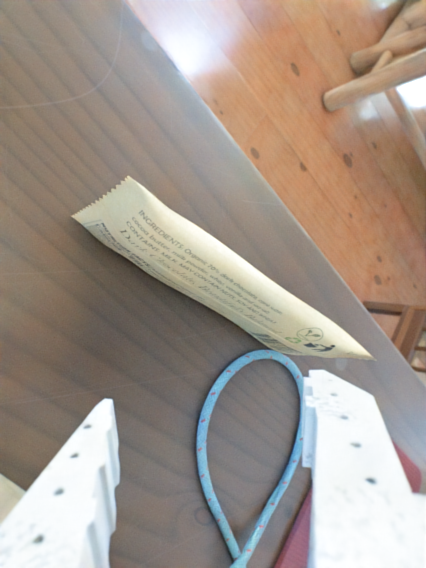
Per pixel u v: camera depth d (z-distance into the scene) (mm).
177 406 213
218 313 228
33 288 173
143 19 1019
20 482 170
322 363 278
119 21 194
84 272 185
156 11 1040
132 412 199
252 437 242
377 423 86
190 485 218
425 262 1796
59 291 179
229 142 232
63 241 180
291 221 260
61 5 179
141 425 201
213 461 226
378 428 85
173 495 212
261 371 246
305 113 1355
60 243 179
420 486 343
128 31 197
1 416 166
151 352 204
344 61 1471
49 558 59
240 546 238
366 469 72
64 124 180
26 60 171
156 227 142
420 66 1155
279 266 254
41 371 175
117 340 194
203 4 1122
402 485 68
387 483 69
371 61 1425
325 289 279
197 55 1111
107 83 191
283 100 1297
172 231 144
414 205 1743
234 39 1184
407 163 1710
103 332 190
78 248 183
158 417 207
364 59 1436
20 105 169
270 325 193
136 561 200
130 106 197
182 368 215
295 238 262
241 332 237
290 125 1315
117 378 194
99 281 189
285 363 252
